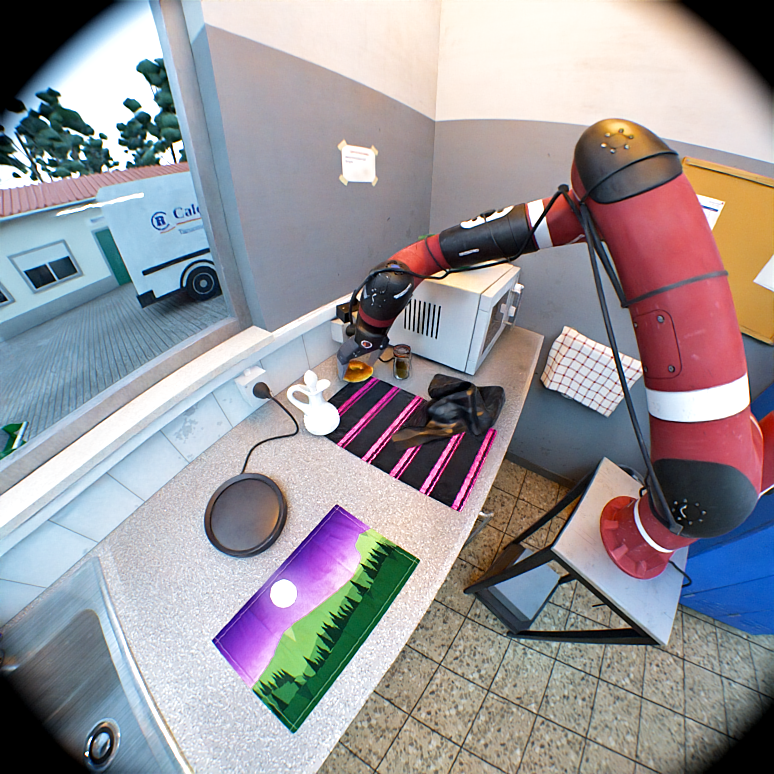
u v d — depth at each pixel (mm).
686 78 273
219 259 472
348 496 490
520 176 706
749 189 319
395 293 440
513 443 1506
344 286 774
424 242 488
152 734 150
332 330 798
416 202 875
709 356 138
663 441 193
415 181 807
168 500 437
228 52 212
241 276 530
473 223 405
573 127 508
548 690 648
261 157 371
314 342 760
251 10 190
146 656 220
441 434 600
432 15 416
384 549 413
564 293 881
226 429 591
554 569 1062
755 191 312
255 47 232
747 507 133
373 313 483
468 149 731
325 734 193
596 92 409
